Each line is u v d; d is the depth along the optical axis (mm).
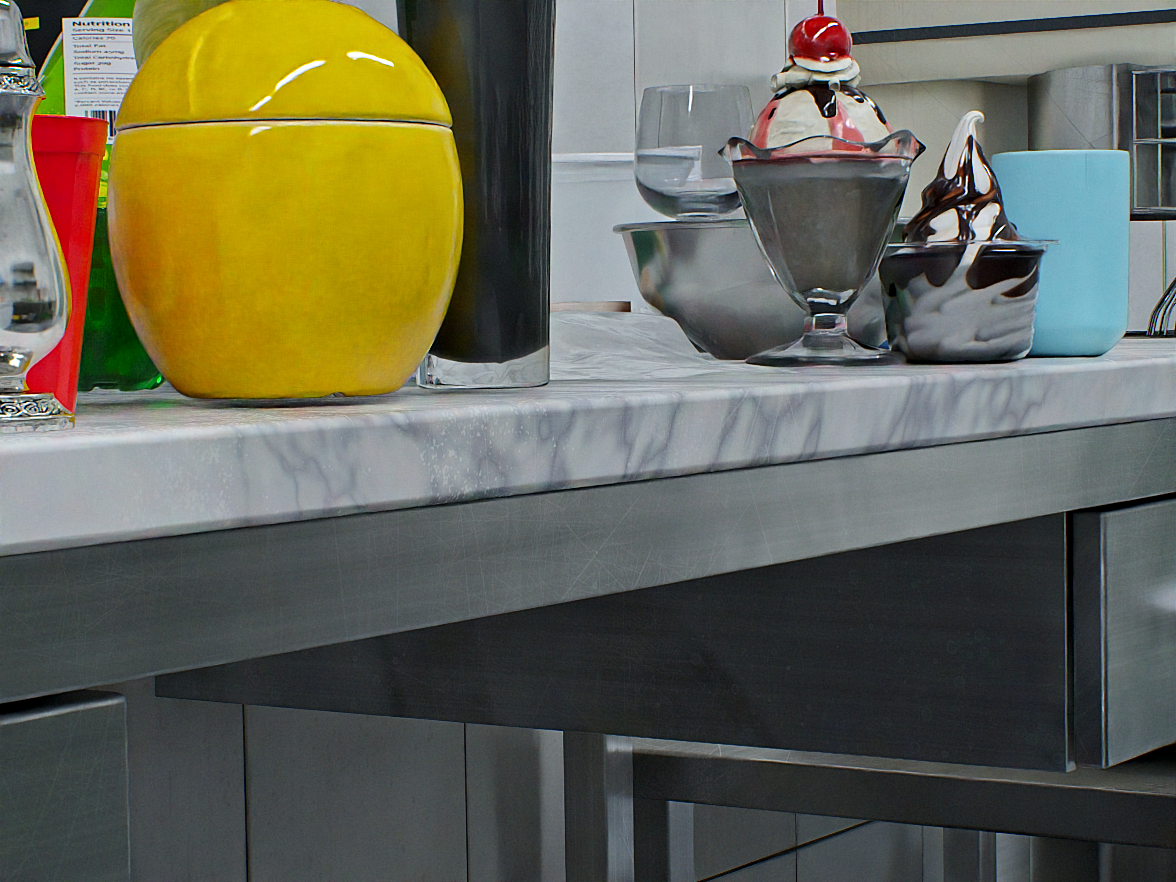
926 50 2242
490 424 899
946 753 1425
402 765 2051
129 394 1080
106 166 1014
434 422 874
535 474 921
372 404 929
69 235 842
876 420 1125
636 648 1524
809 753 2170
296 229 888
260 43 899
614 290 2283
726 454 1025
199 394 924
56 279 767
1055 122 2187
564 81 2218
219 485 789
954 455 1213
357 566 862
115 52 1013
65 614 755
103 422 821
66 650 755
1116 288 1415
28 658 743
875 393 1124
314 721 1964
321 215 890
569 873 2158
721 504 1046
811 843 2582
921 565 1428
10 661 737
